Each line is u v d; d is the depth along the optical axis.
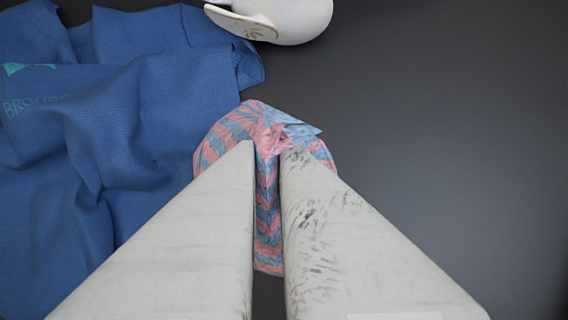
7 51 0.421
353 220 0.107
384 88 0.409
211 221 0.106
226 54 0.407
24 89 0.372
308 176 0.125
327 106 0.412
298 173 0.126
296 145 0.142
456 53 0.408
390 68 0.412
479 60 0.405
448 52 0.409
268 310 0.386
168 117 0.406
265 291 0.389
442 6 0.418
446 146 0.395
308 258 0.095
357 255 0.096
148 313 0.081
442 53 0.410
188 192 0.117
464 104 0.400
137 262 0.093
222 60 0.407
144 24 0.443
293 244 0.101
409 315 0.081
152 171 0.390
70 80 0.397
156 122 0.407
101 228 0.385
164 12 0.443
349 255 0.096
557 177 0.381
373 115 0.406
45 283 0.384
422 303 0.084
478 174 0.388
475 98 0.400
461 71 0.405
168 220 0.106
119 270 0.091
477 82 0.402
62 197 0.405
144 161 0.391
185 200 0.113
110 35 0.426
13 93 0.365
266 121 0.142
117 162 0.379
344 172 0.400
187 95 0.413
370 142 0.402
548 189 0.380
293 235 0.103
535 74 0.398
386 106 0.406
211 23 0.434
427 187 0.390
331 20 0.426
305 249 0.098
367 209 0.111
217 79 0.408
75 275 0.386
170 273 0.090
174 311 0.081
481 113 0.397
